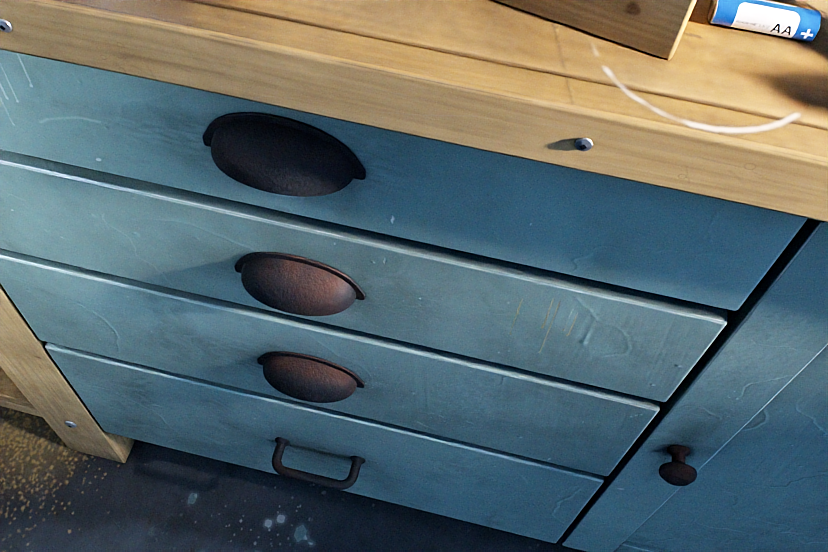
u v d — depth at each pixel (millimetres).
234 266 611
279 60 355
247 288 600
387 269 569
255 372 774
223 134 472
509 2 370
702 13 378
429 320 615
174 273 646
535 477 831
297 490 1144
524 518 946
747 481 737
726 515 815
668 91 348
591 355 603
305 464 968
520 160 446
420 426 791
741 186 354
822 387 577
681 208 448
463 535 1123
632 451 741
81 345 818
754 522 814
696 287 504
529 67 353
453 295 578
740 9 362
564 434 729
